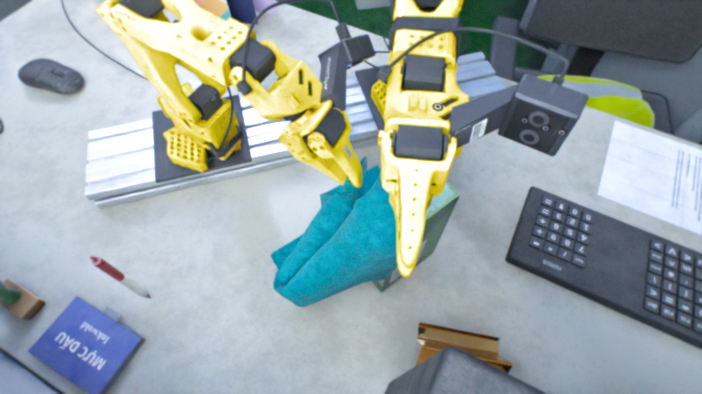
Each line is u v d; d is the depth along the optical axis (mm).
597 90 1055
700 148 649
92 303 515
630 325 504
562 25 1035
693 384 470
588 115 684
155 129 604
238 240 561
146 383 468
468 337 495
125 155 595
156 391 463
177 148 565
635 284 515
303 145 391
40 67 681
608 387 468
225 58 345
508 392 111
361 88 654
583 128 669
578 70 1196
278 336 495
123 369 474
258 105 363
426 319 507
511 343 493
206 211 585
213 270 539
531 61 1845
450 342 492
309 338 494
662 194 603
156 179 558
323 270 423
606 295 505
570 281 514
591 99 1048
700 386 469
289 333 497
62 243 558
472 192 604
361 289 526
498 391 111
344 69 389
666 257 534
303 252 463
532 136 270
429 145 255
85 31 790
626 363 482
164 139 594
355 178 420
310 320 506
